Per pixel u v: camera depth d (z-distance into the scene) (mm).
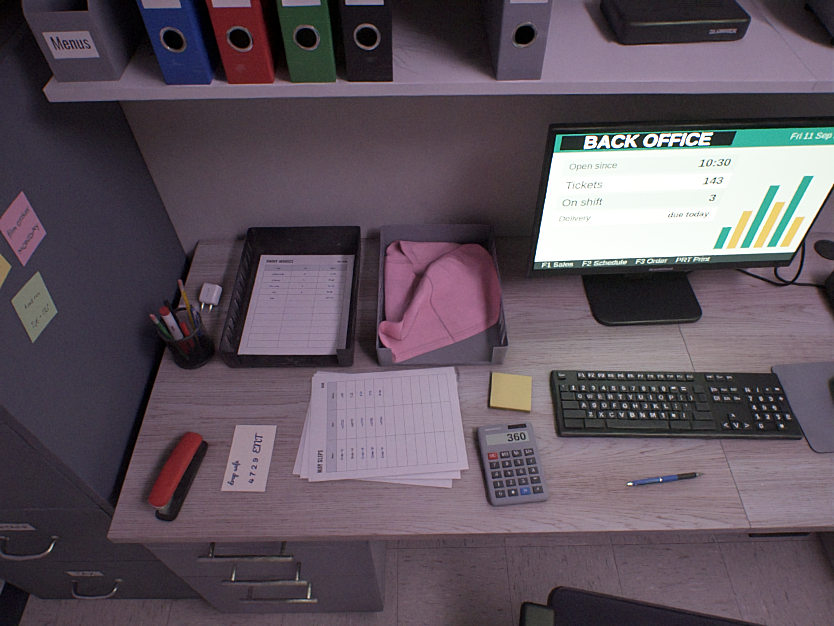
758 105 1150
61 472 964
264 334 1225
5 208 804
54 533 1185
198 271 1345
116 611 1576
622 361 1183
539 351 1200
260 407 1122
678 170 1014
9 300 810
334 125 1175
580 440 1076
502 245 1391
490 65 822
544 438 1079
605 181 1024
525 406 1109
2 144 799
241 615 1569
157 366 1277
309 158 1236
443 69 816
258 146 1211
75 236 972
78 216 981
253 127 1176
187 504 1005
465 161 1247
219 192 1302
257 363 1181
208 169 1254
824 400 1119
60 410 924
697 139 972
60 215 931
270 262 1354
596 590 1603
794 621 1549
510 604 1583
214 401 1131
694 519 983
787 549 1666
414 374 1161
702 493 1011
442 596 1597
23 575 1415
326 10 722
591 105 1148
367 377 1157
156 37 744
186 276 1446
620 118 1171
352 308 1269
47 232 897
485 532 973
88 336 1007
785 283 1287
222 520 987
